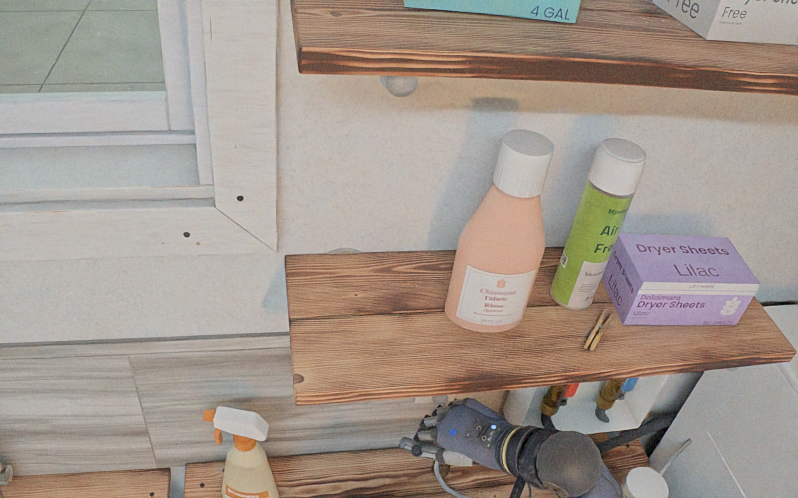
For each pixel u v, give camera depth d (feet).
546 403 3.681
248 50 2.169
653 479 2.934
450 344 2.544
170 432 3.491
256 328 3.127
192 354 3.122
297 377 2.343
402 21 1.671
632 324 2.725
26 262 2.645
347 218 2.791
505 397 3.790
